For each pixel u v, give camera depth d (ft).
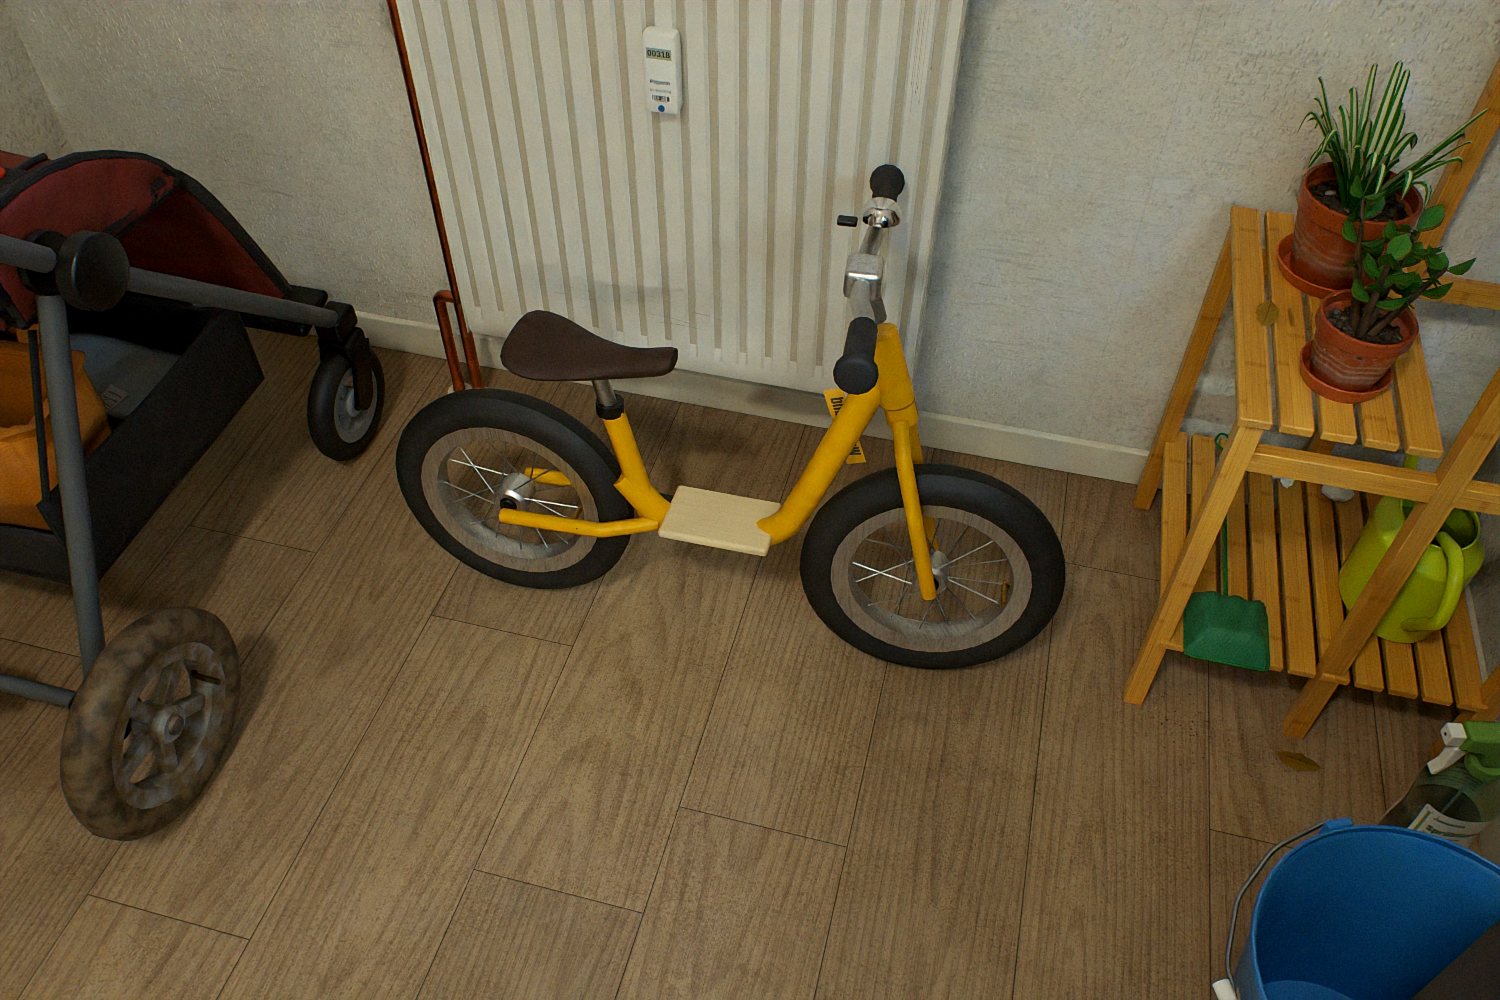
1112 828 4.297
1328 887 3.561
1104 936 4.024
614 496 4.536
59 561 4.044
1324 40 3.930
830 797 4.377
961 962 3.961
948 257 4.904
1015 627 4.499
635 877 4.161
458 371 5.756
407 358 6.071
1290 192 4.332
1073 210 4.606
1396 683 4.224
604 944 3.997
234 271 4.857
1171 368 5.014
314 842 4.246
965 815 4.330
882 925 4.047
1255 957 3.131
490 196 4.794
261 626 4.901
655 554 5.178
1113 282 4.789
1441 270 3.279
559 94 4.373
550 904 4.092
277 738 4.538
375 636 4.869
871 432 5.666
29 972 3.925
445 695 4.674
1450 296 4.271
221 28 5.013
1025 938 4.018
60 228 3.693
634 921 4.052
